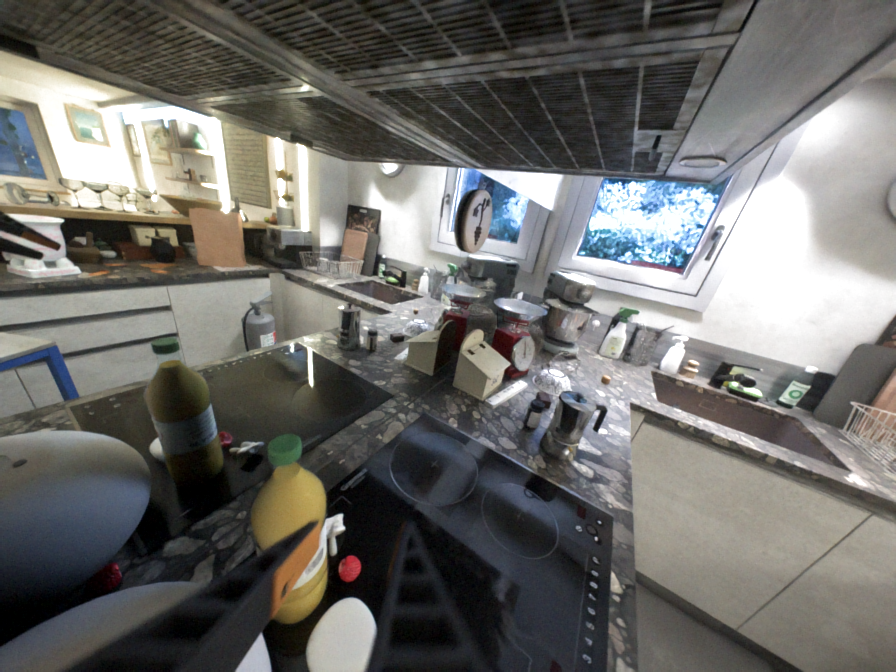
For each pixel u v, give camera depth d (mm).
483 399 937
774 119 269
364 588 427
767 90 228
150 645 67
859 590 888
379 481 599
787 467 891
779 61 195
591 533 564
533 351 1144
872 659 915
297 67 324
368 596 419
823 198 1084
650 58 213
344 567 423
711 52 197
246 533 474
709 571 1107
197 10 247
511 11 192
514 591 453
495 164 656
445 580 453
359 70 309
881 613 875
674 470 1079
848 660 949
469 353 959
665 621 1207
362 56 284
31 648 231
